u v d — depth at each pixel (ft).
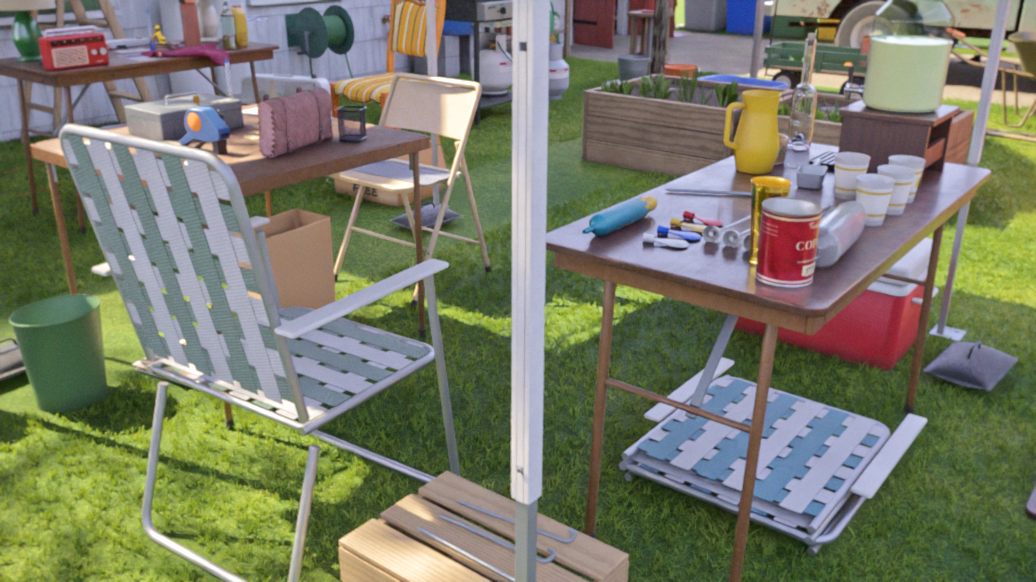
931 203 7.054
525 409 3.900
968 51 33.326
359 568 5.495
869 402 9.088
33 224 14.206
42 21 19.433
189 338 6.279
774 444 7.821
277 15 24.295
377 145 9.198
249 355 5.944
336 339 7.274
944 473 7.947
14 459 8.036
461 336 10.457
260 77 16.910
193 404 8.985
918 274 9.602
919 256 9.626
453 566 5.338
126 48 14.995
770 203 5.540
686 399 8.562
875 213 6.482
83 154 5.822
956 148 15.640
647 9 25.735
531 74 3.369
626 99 17.254
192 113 8.751
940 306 11.307
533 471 4.030
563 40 34.517
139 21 21.320
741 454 7.672
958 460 8.095
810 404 8.471
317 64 25.695
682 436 7.935
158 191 5.543
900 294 9.397
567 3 31.047
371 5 26.722
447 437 7.321
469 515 5.813
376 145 9.198
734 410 8.360
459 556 5.435
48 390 8.764
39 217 14.566
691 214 6.604
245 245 5.306
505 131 20.564
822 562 6.855
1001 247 13.398
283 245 10.093
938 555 6.848
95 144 5.678
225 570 6.646
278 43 24.496
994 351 9.681
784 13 28.665
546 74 3.428
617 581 5.410
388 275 12.307
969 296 11.641
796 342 10.294
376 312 11.173
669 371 9.653
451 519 5.716
